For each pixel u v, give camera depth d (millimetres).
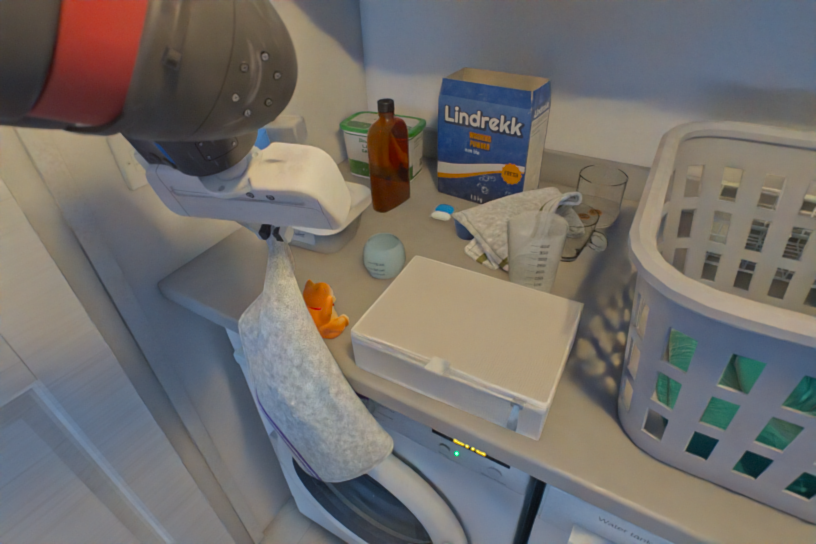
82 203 635
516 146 834
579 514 577
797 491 447
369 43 1066
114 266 702
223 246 867
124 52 164
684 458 473
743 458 478
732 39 731
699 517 455
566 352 540
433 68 1020
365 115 1053
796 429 502
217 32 188
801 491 445
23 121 188
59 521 737
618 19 794
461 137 889
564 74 889
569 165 967
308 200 406
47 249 624
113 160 666
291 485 1240
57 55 150
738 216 619
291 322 546
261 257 834
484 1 889
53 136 591
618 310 691
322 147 1063
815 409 507
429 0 941
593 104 892
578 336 654
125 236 716
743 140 578
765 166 580
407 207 952
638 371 452
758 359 348
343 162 1135
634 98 850
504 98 800
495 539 792
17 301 580
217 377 986
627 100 858
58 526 739
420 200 973
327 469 663
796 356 330
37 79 149
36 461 673
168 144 350
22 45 139
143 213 731
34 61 144
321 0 923
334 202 425
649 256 368
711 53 755
